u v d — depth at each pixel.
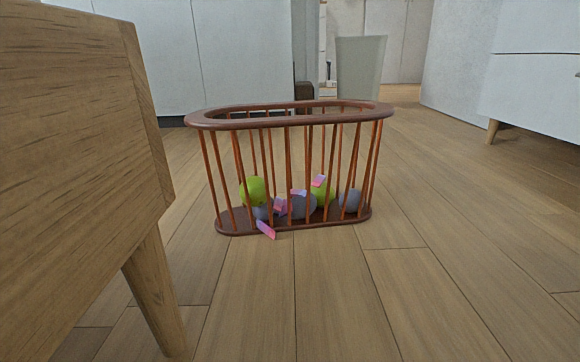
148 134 0.264
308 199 0.575
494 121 1.088
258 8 1.313
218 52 1.395
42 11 0.150
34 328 0.139
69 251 0.165
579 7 0.682
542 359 0.331
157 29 1.346
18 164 0.135
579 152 1.012
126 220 0.223
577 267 0.473
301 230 0.611
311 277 0.479
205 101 1.501
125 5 1.299
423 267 0.491
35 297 0.141
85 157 0.181
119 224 0.214
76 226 0.171
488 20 1.294
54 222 0.155
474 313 0.399
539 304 0.407
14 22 0.132
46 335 0.146
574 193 0.721
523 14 0.876
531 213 0.640
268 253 0.542
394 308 0.413
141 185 0.248
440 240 0.560
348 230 0.605
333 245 0.559
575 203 0.674
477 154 1.027
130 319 0.408
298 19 1.833
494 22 1.253
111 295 0.452
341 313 0.408
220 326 0.394
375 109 0.518
